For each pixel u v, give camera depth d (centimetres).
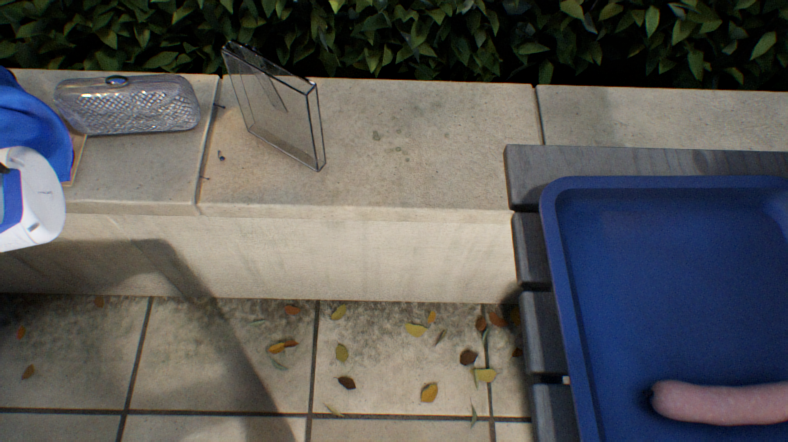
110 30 105.5
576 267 41.8
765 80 119.7
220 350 124.1
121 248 103.2
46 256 107.5
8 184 47.3
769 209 44.6
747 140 88.7
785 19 109.2
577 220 43.7
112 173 82.3
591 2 118.2
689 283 41.4
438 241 98.1
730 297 41.0
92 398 118.4
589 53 116.7
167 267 112.0
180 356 123.3
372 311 129.5
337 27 111.5
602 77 139.7
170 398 118.9
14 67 139.5
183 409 117.9
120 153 84.0
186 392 119.6
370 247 101.1
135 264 110.8
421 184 82.8
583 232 43.3
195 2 107.8
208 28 106.9
